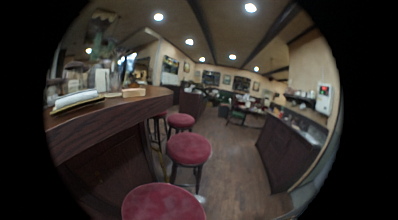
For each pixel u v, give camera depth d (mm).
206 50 3001
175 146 518
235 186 724
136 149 369
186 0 555
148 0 461
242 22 924
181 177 863
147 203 150
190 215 138
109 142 221
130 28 1184
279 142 785
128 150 316
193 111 2340
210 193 661
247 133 2161
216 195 630
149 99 256
